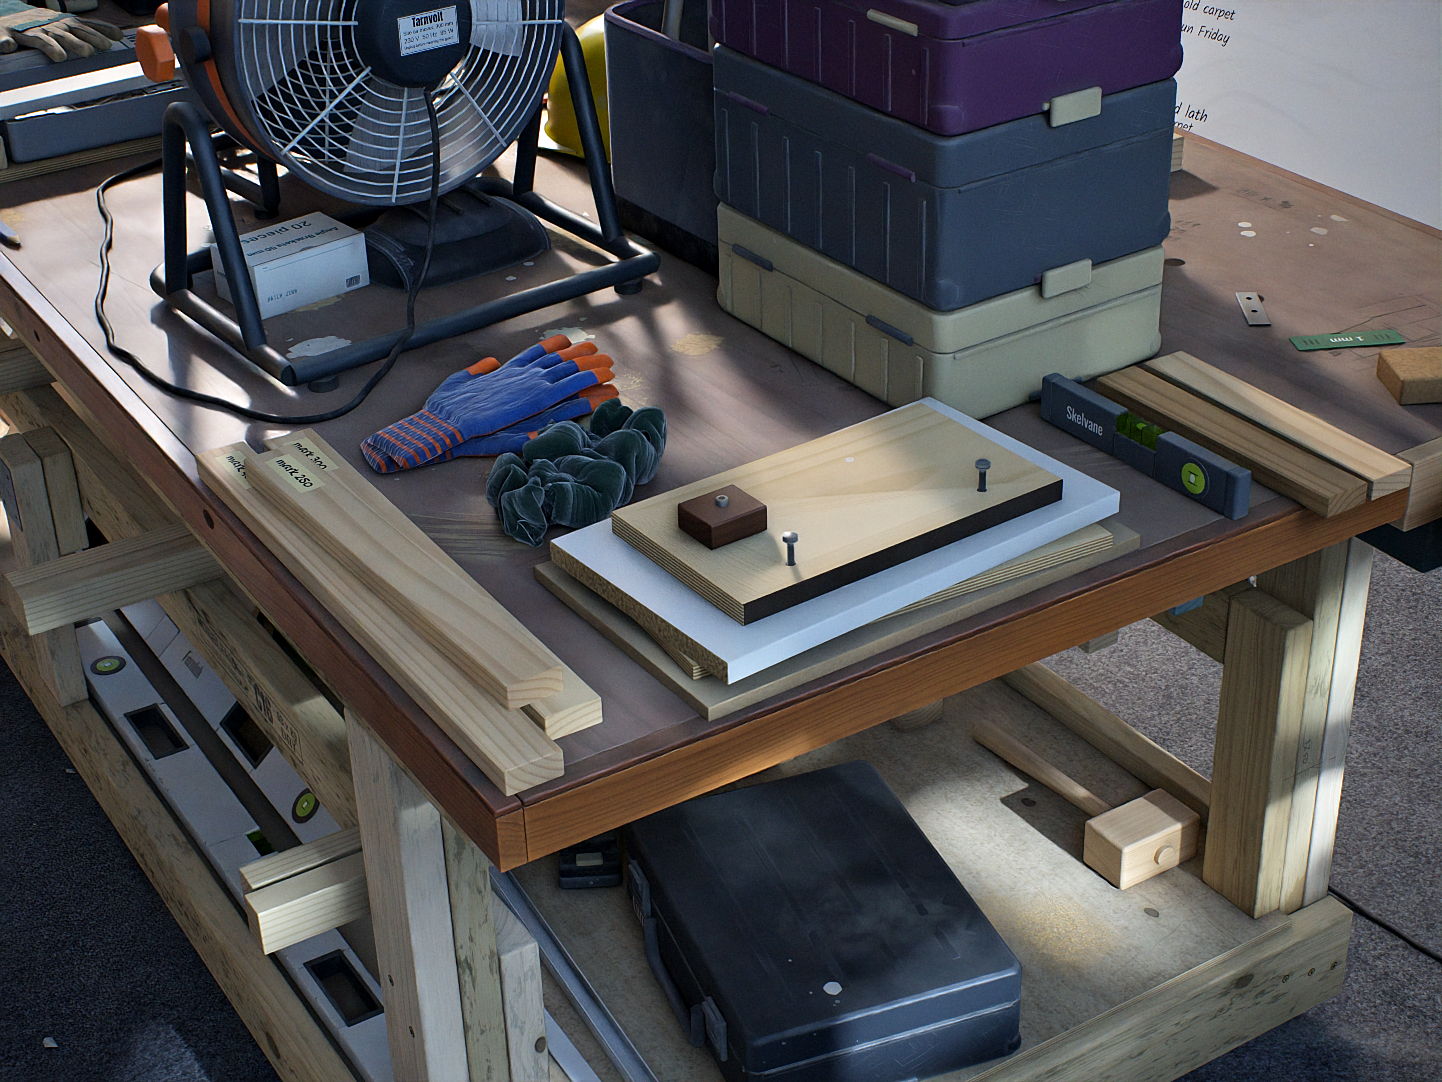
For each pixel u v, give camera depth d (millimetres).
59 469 2713
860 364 1954
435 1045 1868
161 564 2384
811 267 1972
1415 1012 2638
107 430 2194
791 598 1569
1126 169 1887
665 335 2083
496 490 1765
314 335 2105
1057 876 2545
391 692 1568
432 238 2074
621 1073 2278
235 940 2440
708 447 1882
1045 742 2776
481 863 1814
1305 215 2301
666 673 1558
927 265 1827
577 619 1647
